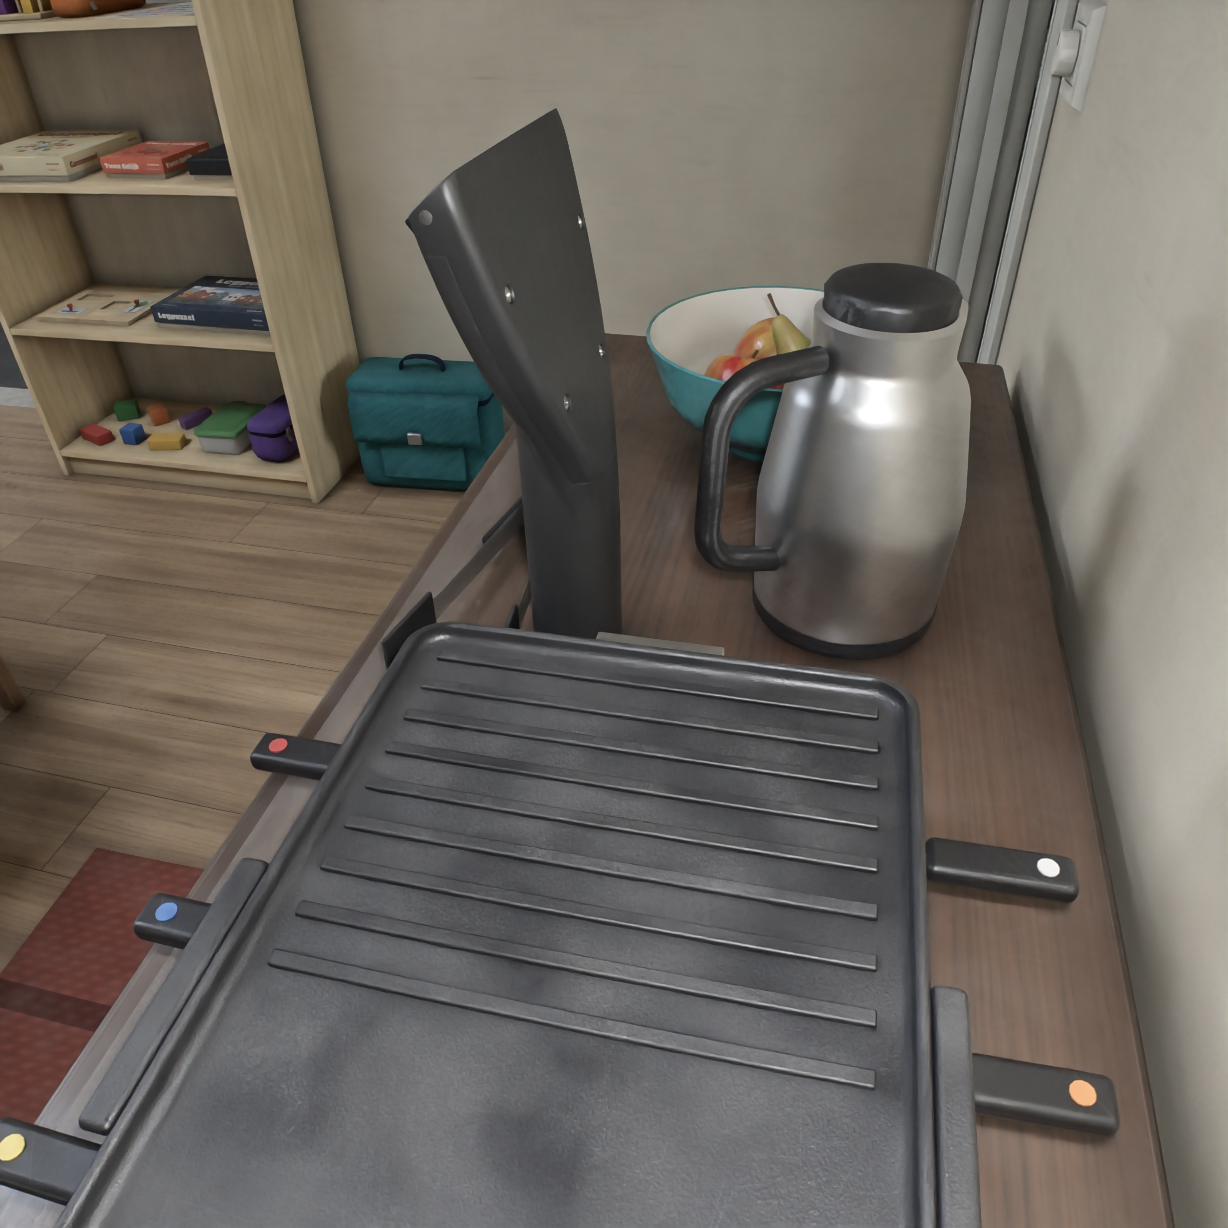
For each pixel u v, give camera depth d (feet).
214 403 8.879
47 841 5.111
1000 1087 1.036
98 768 5.543
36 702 6.010
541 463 1.643
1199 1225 1.144
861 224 6.611
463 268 1.302
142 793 5.383
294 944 1.036
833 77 6.081
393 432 7.559
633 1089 0.904
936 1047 0.905
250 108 6.238
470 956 1.022
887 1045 0.932
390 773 1.236
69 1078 1.272
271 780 1.708
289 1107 0.893
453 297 1.343
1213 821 1.291
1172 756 1.463
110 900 4.773
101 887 4.837
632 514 2.399
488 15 6.330
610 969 0.998
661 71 6.303
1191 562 1.490
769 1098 0.894
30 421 9.307
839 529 1.734
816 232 6.719
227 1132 0.874
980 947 1.412
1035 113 3.105
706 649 1.402
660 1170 0.844
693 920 1.053
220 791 5.389
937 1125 0.848
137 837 5.129
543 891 1.087
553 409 1.502
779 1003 0.963
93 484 8.251
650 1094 0.899
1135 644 1.696
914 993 0.956
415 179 7.167
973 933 1.431
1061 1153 1.172
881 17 5.805
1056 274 2.703
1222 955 1.206
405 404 7.400
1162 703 1.533
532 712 1.322
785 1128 0.871
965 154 5.842
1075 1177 1.149
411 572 2.220
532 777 1.226
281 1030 0.956
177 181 6.526
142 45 6.917
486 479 2.555
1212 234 1.556
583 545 1.757
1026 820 1.601
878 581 1.786
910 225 6.536
